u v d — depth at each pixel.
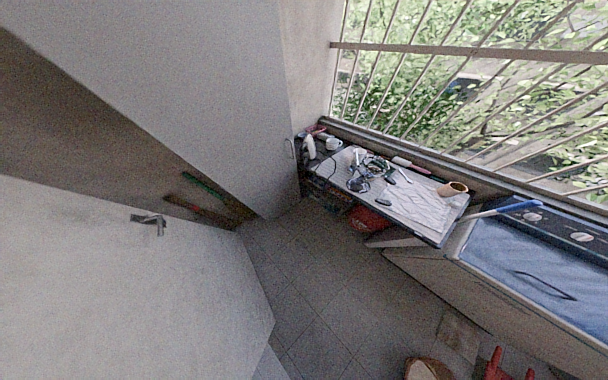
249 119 0.482
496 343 0.890
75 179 0.516
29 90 0.350
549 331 0.522
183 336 0.430
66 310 0.279
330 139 1.017
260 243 1.347
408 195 0.732
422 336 0.921
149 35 0.248
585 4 2.455
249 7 0.297
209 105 0.380
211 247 0.840
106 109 0.445
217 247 0.897
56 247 0.316
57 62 0.215
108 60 0.240
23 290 0.253
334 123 1.101
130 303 0.369
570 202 0.579
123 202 0.677
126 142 0.530
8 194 0.302
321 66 0.818
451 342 0.893
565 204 0.581
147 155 0.601
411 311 1.000
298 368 0.855
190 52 0.291
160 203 0.806
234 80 0.374
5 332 0.220
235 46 0.327
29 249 0.284
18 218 0.295
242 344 0.607
